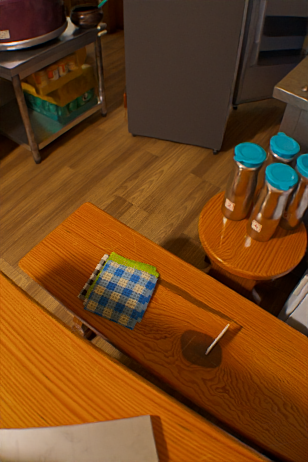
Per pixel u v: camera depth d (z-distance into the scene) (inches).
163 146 76.30
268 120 83.82
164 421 18.33
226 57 56.56
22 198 66.59
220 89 62.00
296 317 39.05
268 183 33.85
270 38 71.57
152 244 40.50
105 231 41.50
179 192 68.02
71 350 20.76
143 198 66.92
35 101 74.58
